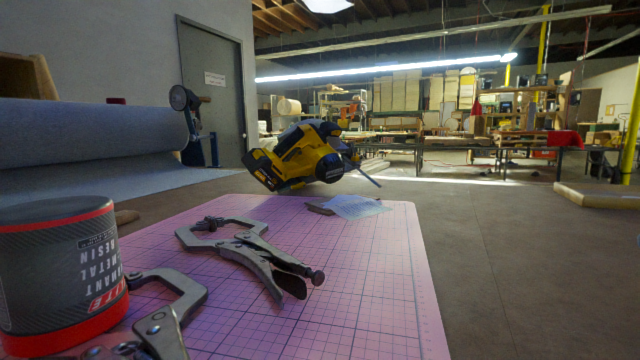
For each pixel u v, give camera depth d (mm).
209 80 3019
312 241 428
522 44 14283
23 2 1680
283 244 419
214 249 375
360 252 388
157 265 363
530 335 237
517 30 13064
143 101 2355
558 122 6925
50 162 827
